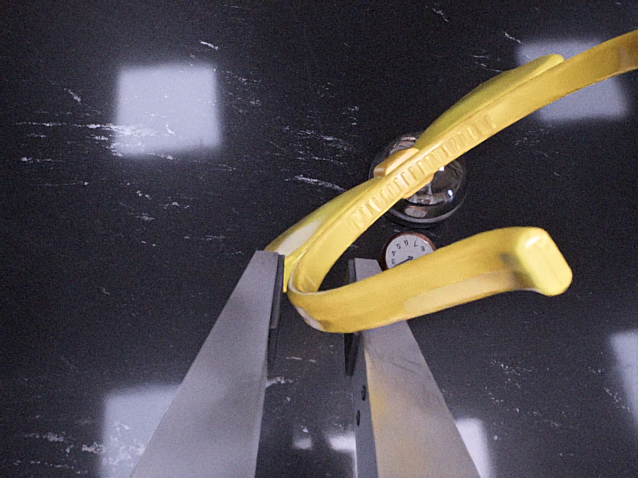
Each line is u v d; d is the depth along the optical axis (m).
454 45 0.483
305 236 0.204
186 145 0.430
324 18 0.489
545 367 0.371
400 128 0.444
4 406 0.346
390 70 0.468
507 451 0.348
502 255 0.080
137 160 0.423
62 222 0.399
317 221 0.214
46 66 0.456
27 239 0.393
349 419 0.353
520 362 0.372
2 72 0.452
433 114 0.451
